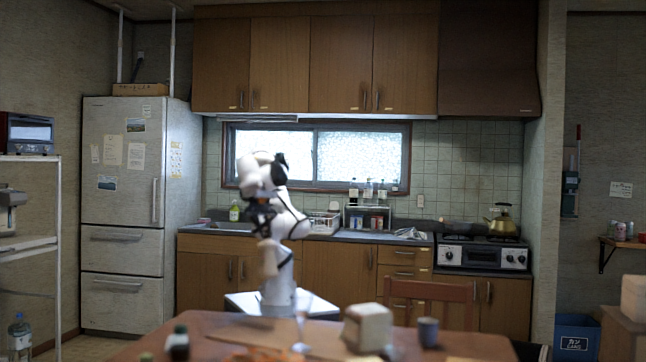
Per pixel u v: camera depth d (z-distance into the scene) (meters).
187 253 3.696
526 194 3.602
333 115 3.802
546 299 3.123
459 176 3.864
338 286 3.499
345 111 3.643
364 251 3.461
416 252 3.398
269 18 3.728
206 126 4.229
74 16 3.581
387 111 3.589
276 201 2.377
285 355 1.565
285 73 3.716
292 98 3.711
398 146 4.015
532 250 3.334
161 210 3.573
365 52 3.606
